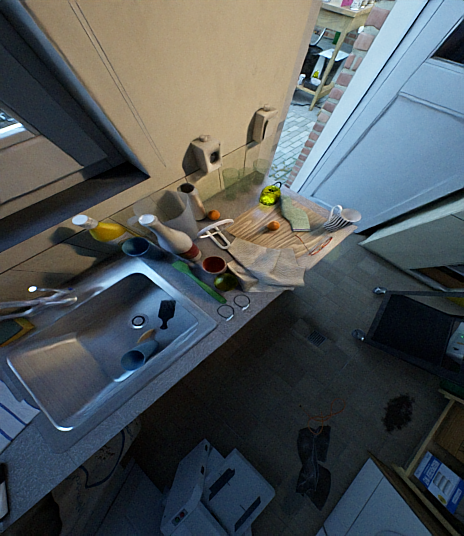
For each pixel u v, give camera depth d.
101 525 0.716
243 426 1.051
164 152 0.352
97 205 0.355
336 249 1.510
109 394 0.422
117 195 0.365
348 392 1.126
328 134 1.083
